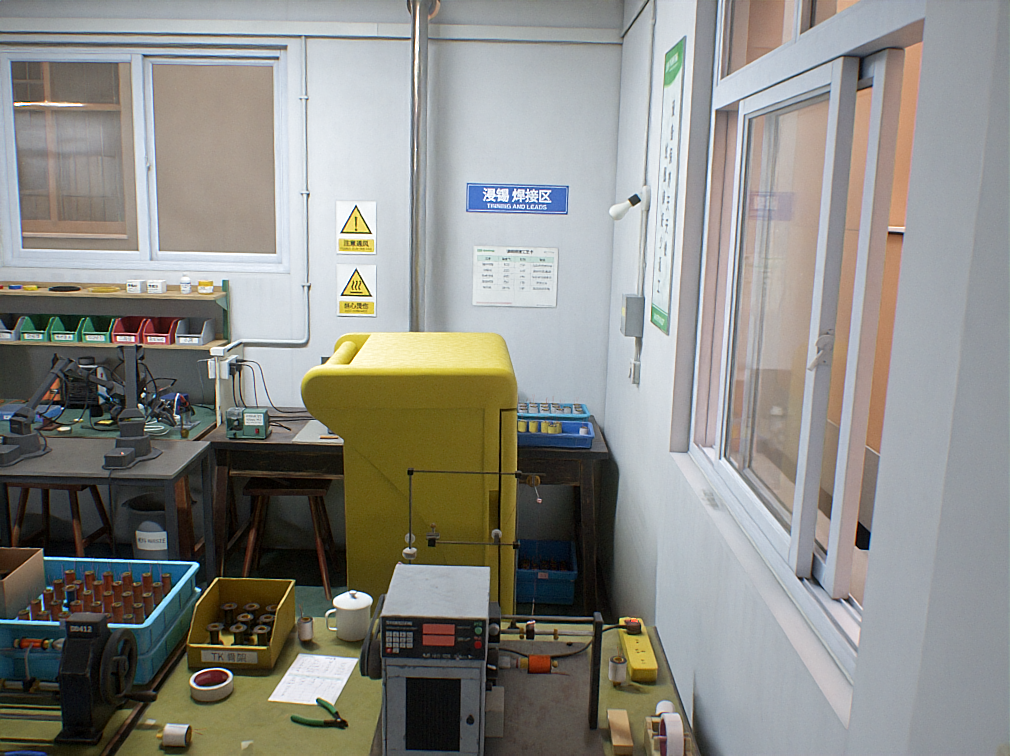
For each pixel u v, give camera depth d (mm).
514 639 2261
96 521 4684
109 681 1777
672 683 2072
